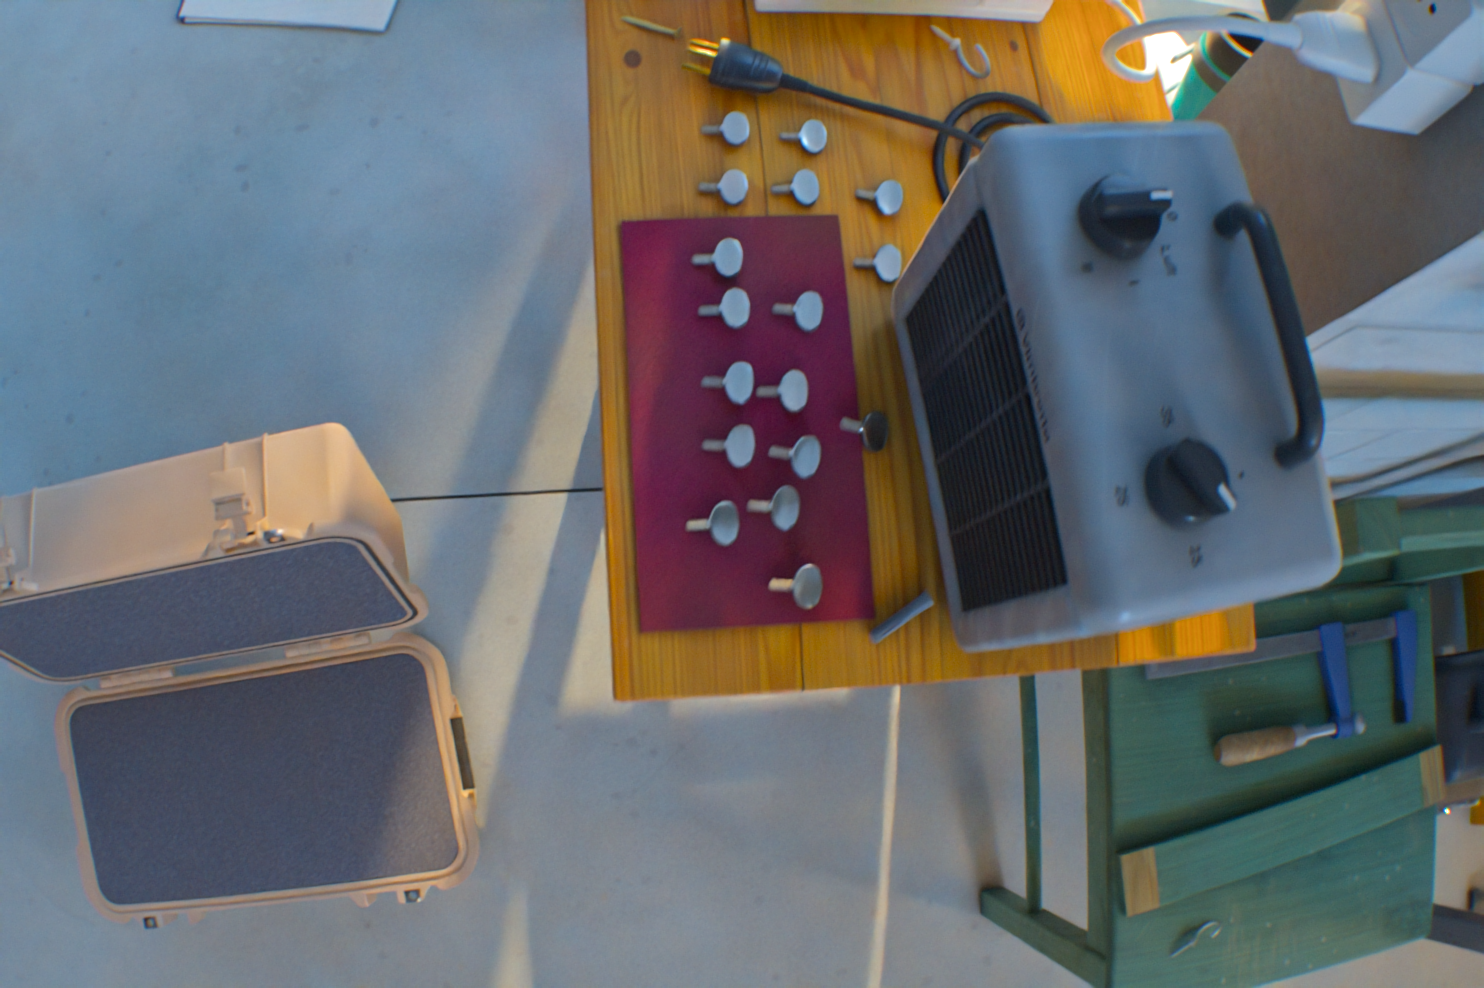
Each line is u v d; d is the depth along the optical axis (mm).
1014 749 1410
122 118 1537
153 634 1160
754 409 647
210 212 1512
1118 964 927
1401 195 445
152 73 1548
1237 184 426
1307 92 515
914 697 1420
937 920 1379
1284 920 930
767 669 631
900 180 672
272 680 1268
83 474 1459
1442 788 933
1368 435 839
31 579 1018
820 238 662
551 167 1519
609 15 688
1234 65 1041
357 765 1255
